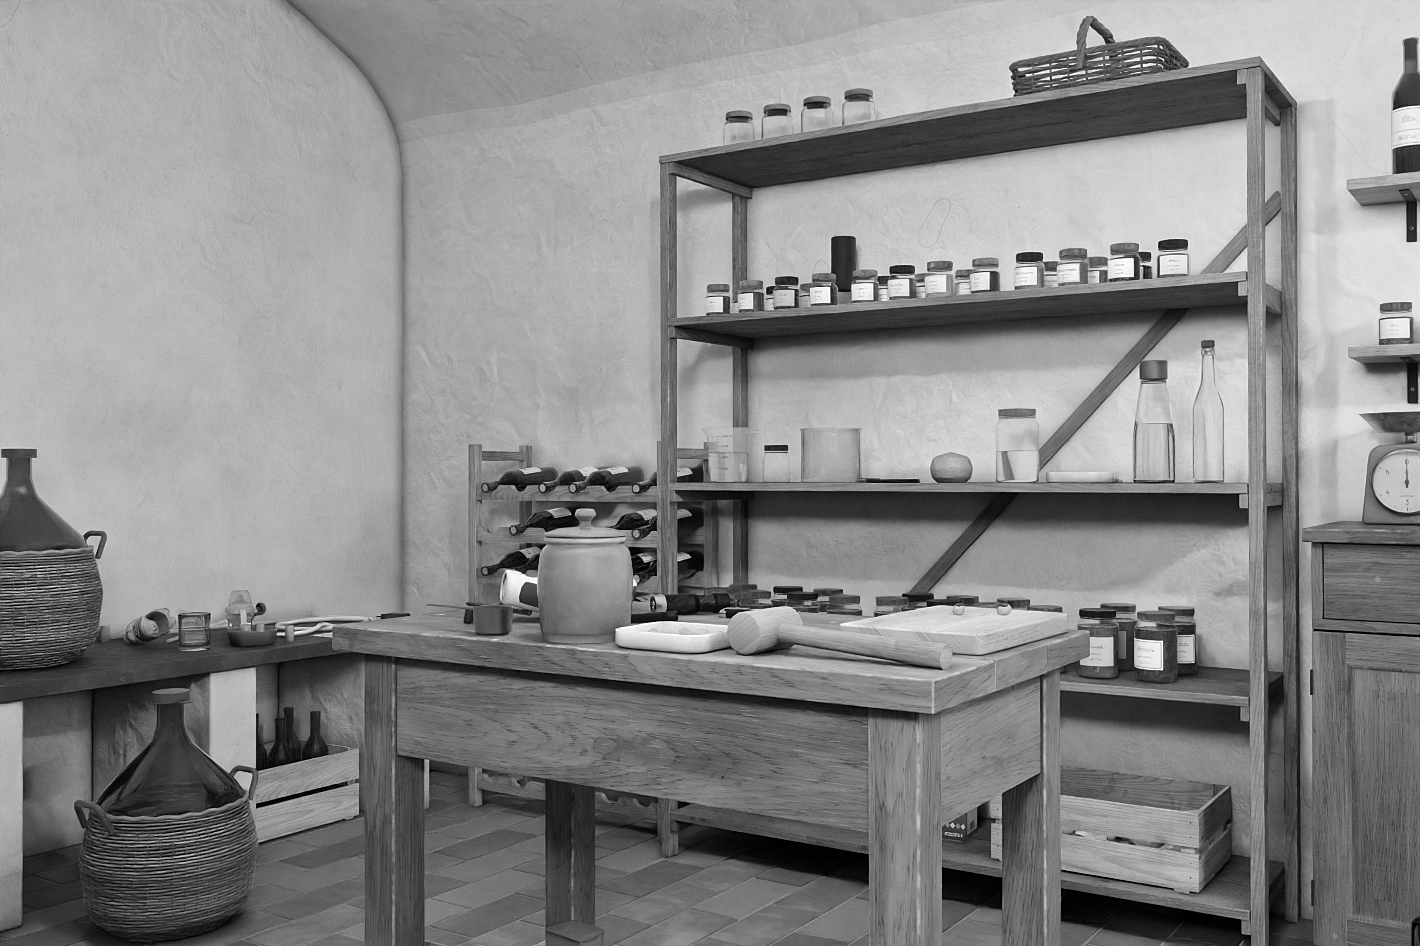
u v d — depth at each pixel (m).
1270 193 3.033
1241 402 3.066
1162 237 3.169
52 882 3.282
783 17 3.650
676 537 3.507
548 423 4.234
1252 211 2.679
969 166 3.442
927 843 1.386
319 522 4.307
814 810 1.444
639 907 3.074
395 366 4.586
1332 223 2.960
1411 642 2.486
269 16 4.153
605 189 4.108
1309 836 2.983
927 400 3.505
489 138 4.371
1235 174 3.076
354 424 4.433
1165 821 2.814
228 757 3.395
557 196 4.215
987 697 1.541
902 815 1.379
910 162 3.493
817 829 3.296
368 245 4.486
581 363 4.158
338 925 2.957
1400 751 2.496
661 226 3.497
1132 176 3.209
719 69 3.844
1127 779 3.150
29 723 3.504
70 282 3.606
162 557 3.833
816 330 3.595
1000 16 3.372
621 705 1.592
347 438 4.407
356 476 4.438
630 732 1.584
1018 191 3.368
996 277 3.092
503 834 3.701
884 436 3.573
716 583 3.826
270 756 3.986
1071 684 2.877
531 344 4.275
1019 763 1.626
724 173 3.615
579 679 1.628
